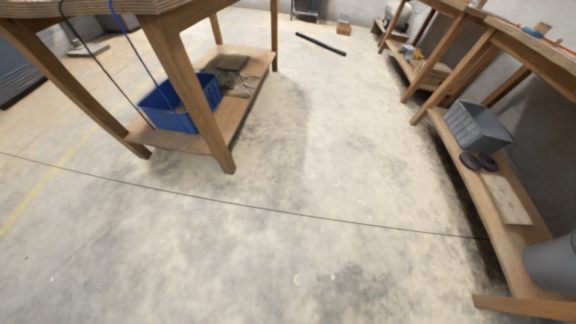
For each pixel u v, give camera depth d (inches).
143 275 26.01
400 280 29.93
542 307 18.50
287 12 128.88
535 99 36.49
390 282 29.61
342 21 115.99
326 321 25.50
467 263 32.59
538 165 34.81
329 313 26.17
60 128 41.51
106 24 78.18
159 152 40.68
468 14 39.03
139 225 30.47
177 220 31.99
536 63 23.87
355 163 45.31
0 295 20.07
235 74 49.89
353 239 33.63
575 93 18.72
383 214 37.49
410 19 100.89
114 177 35.39
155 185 35.59
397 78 79.85
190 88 19.34
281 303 26.36
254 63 55.47
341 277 29.46
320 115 55.72
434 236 35.52
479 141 37.90
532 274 23.63
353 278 29.53
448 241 35.11
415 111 64.15
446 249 34.03
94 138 40.88
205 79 38.43
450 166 48.72
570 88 19.29
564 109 30.41
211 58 55.00
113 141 41.03
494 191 33.42
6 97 42.18
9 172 31.87
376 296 28.14
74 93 22.10
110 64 63.34
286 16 124.77
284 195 37.73
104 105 48.59
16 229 25.73
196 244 29.98
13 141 36.94
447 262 32.46
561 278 19.72
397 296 28.35
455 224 37.68
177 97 38.86
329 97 62.66
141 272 26.21
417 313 26.97
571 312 15.71
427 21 78.76
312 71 73.54
